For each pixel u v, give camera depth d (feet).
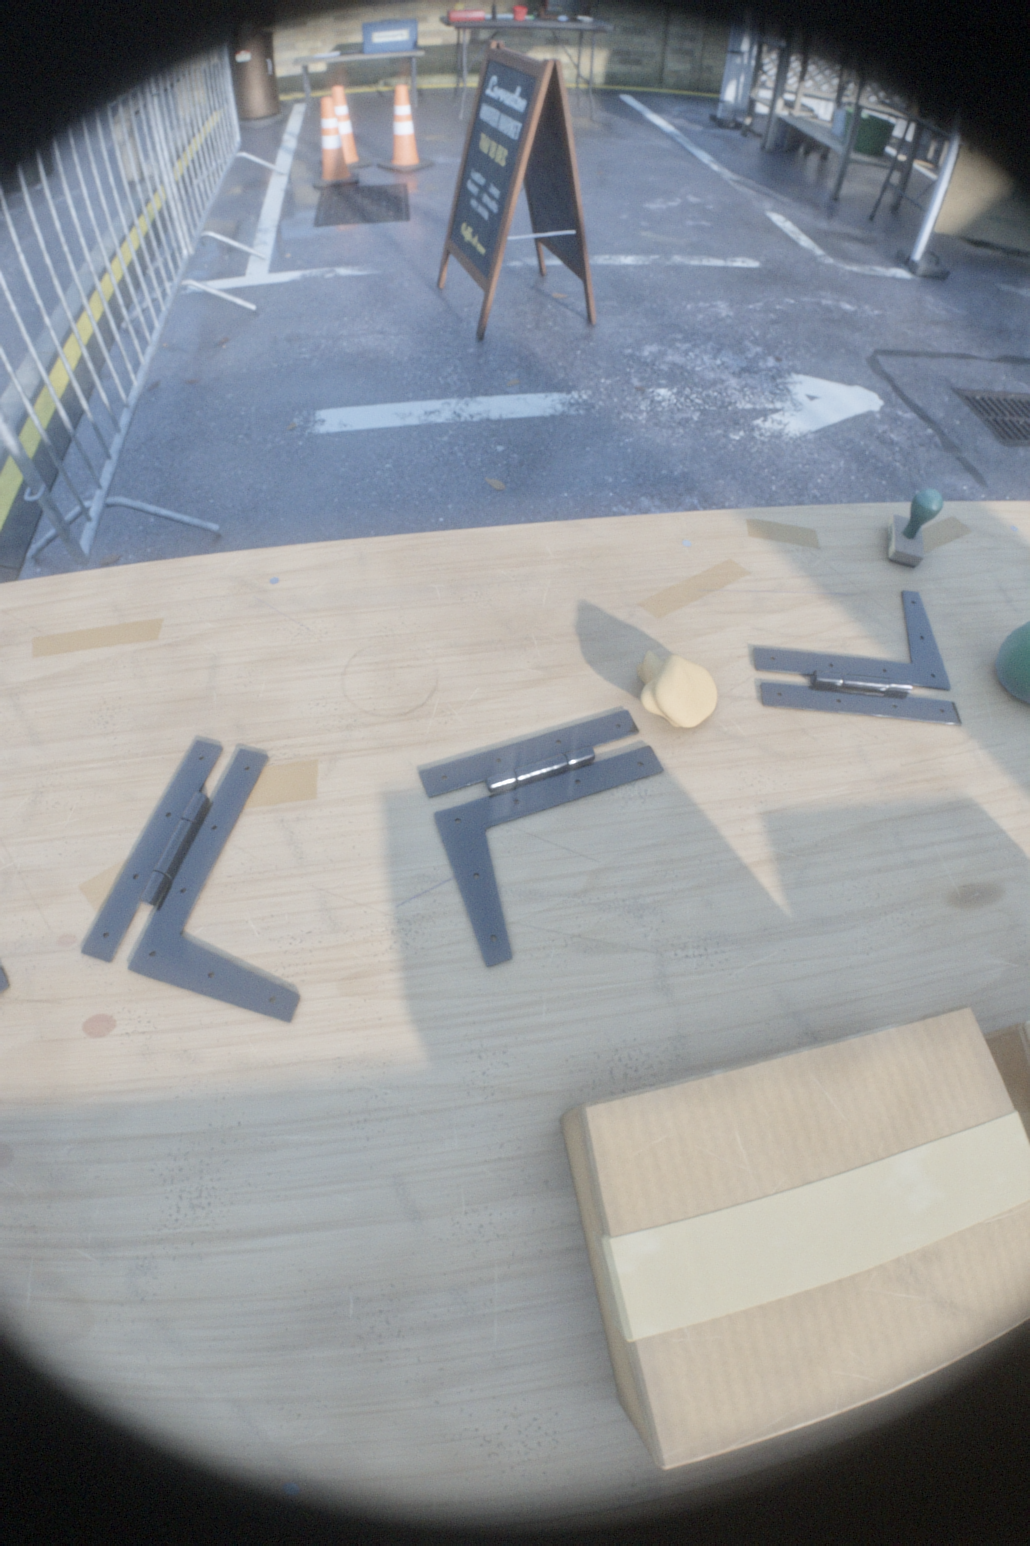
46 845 1.550
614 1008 1.399
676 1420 0.787
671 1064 1.342
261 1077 1.308
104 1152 1.216
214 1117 1.264
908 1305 0.855
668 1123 0.997
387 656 1.874
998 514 2.317
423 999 1.399
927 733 1.786
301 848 1.568
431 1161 1.240
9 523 6.043
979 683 1.886
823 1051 1.053
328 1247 1.155
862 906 1.525
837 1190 0.944
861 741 1.766
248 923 1.472
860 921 1.506
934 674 1.883
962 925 1.503
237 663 1.849
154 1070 1.303
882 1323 0.844
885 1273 0.881
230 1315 1.085
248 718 1.755
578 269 7.945
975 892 1.546
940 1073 1.033
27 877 1.506
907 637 1.969
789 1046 1.362
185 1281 1.109
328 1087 1.303
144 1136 1.237
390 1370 1.053
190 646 1.878
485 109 6.936
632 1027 1.379
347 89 16.130
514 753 1.706
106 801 1.617
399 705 1.788
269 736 1.727
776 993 1.420
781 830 1.623
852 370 8.093
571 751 1.680
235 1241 1.151
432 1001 1.397
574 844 1.591
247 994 1.381
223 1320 1.079
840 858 1.588
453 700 1.801
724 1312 0.861
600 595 2.017
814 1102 1.012
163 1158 1.219
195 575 2.025
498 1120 1.282
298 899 1.504
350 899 1.507
